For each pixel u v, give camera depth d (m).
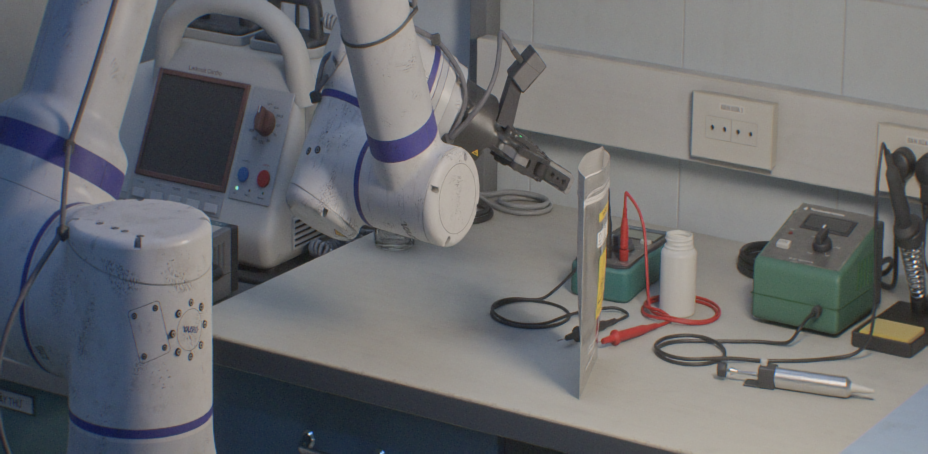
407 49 3.335
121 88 3.147
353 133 3.475
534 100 4.049
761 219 3.978
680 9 3.991
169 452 2.989
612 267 3.717
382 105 3.350
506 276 3.815
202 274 2.988
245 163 4.032
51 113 3.093
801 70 3.907
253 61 4.075
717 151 3.880
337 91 3.503
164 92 4.129
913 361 3.533
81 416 2.997
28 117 3.094
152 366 2.963
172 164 4.091
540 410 3.338
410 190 3.390
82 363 2.983
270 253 4.004
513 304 3.704
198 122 4.088
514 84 3.578
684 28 3.993
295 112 4.022
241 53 4.101
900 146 3.735
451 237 3.410
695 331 3.621
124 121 4.168
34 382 3.710
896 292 3.791
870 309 3.683
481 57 4.085
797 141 3.840
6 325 2.927
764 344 3.580
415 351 3.522
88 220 2.998
